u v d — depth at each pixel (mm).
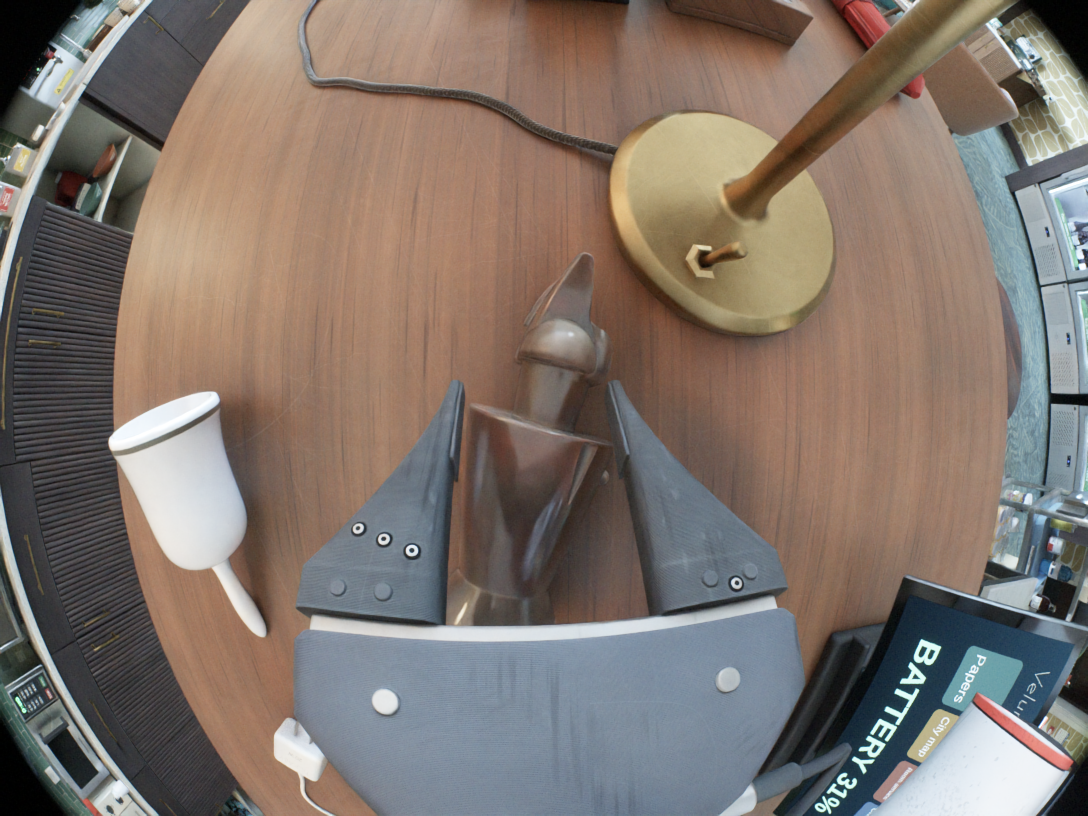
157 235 176
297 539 191
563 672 70
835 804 142
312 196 182
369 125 180
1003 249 1117
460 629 84
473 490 144
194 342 183
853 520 199
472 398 190
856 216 190
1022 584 252
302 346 186
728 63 183
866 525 200
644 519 108
